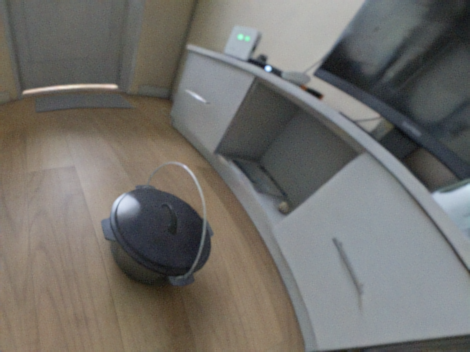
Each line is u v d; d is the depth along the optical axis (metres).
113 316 0.440
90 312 0.445
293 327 0.397
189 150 0.711
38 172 0.633
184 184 0.606
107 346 0.417
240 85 0.329
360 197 0.153
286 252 0.411
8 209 0.568
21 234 0.529
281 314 0.416
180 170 0.640
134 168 0.635
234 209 0.567
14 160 0.675
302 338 0.381
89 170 0.629
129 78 0.924
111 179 0.608
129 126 0.784
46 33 0.684
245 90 0.324
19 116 0.873
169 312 0.438
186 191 0.592
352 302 0.210
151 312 0.440
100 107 0.890
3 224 0.546
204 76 0.438
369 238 0.154
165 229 0.364
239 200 0.586
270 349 0.383
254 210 0.526
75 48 0.812
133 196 0.412
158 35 0.594
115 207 0.415
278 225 0.421
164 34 0.581
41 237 0.523
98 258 0.494
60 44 0.774
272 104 0.327
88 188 0.591
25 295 0.464
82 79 1.059
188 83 0.535
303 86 0.180
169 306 0.444
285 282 0.449
